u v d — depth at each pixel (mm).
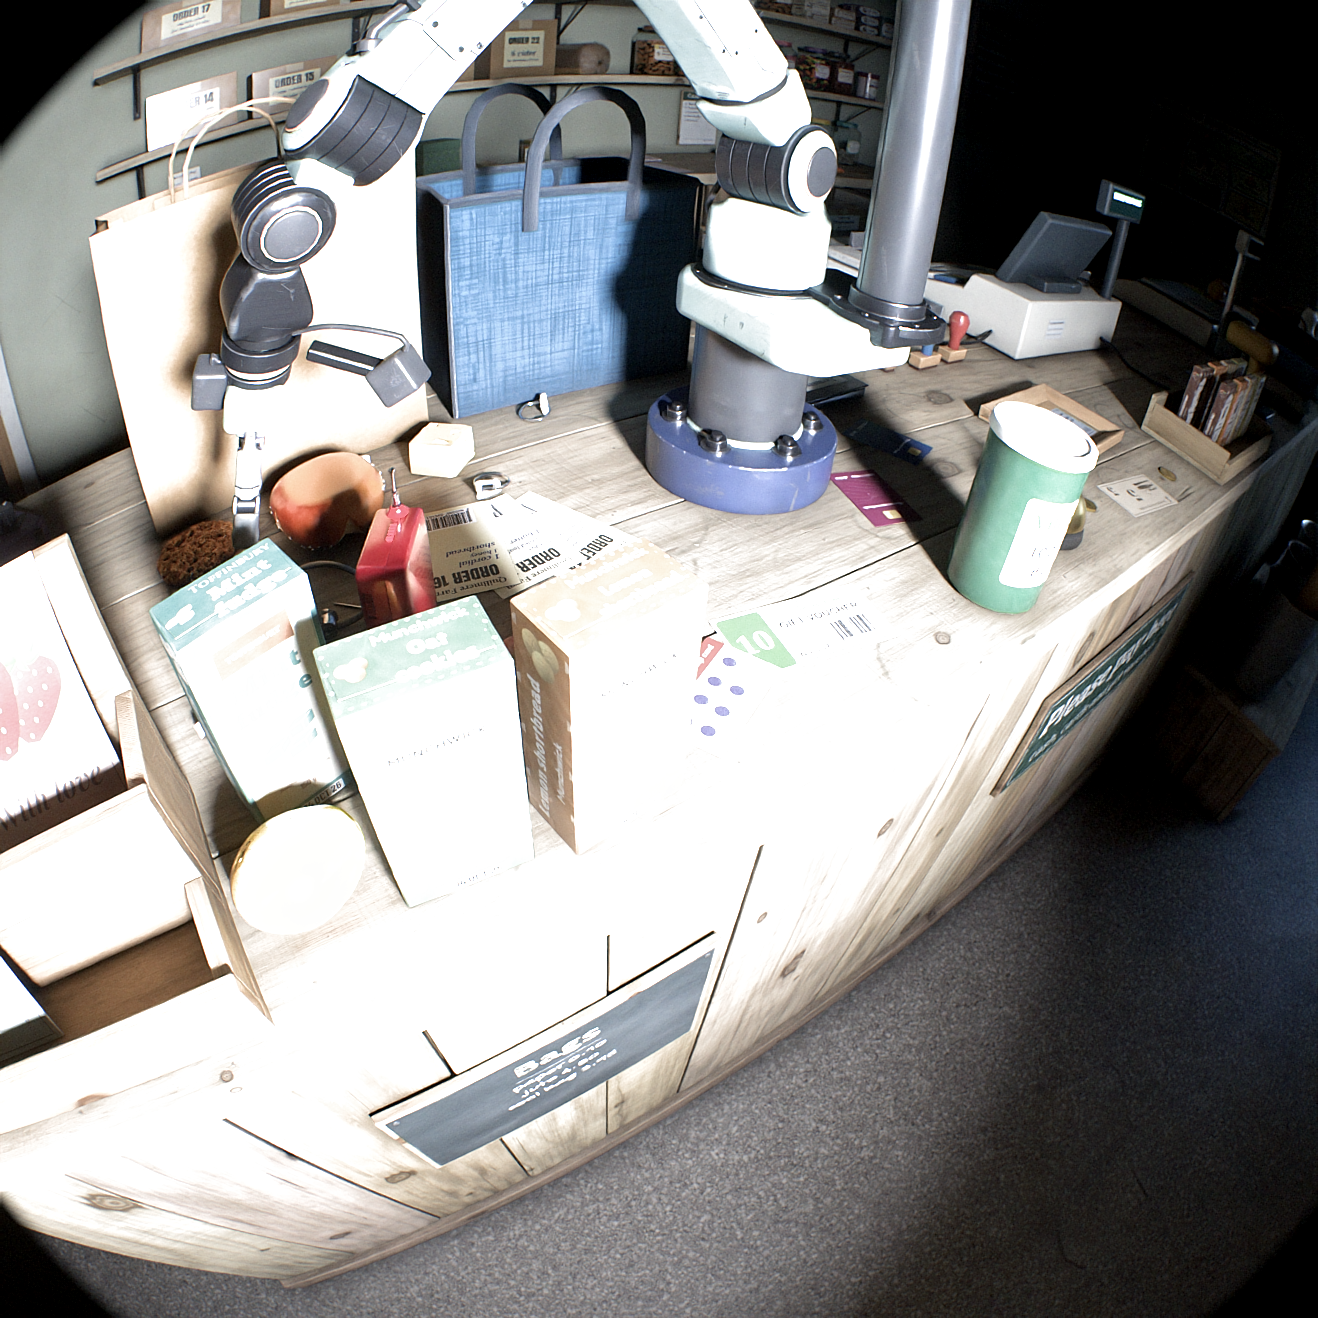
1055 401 911
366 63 231
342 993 347
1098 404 957
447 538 603
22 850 256
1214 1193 914
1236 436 960
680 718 404
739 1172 1050
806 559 616
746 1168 1056
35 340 1519
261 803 384
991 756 829
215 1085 297
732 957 697
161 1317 669
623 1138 1047
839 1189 1027
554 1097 655
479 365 719
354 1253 817
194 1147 364
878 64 2553
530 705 369
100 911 300
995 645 562
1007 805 1127
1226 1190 911
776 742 483
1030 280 1008
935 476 733
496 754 341
